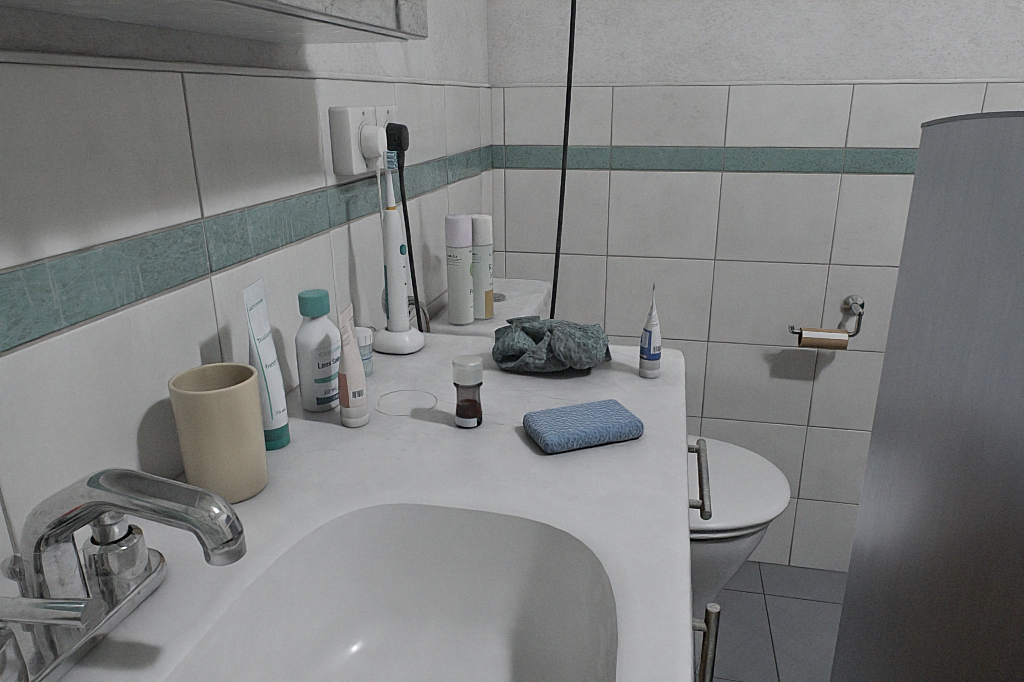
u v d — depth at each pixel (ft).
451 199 4.647
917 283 2.128
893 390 2.284
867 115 4.962
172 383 1.922
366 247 3.390
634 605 1.580
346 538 1.970
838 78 4.958
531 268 5.824
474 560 1.999
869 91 4.914
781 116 5.080
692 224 5.444
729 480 4.586
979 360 1.746
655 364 2.836
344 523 1.961
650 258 5.594
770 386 5.703
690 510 4.274
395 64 3.680
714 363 5.743
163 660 1.435
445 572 2.023
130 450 1.953
